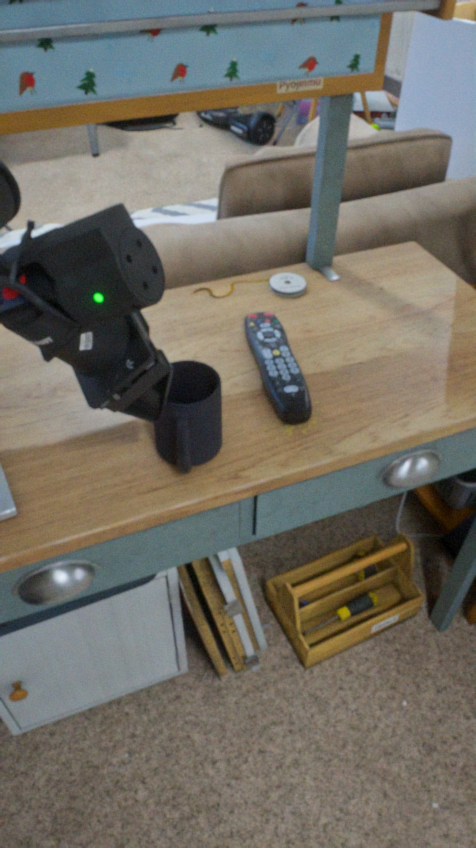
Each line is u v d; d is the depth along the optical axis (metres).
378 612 1.406
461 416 0.800
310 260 1.063
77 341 0.489
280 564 1.507
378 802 1.132
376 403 0.817
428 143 1.244
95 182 3.151
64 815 1.112
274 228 1.091
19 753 1.188
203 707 1.256
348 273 1.059
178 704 1.260
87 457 0.742
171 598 1.071
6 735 1.212
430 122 2.260
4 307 0.458
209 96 0.798
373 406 0.812
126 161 3.358
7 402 0.812
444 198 1.189
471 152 2.195
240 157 1.135
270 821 1.109
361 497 0.864
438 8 0.714
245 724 1.233
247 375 0.857
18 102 0.627
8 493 0.685
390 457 0.824
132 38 0.628
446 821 1.109
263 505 0.786
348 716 1.245
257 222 1.101
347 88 0.860
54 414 0.796
